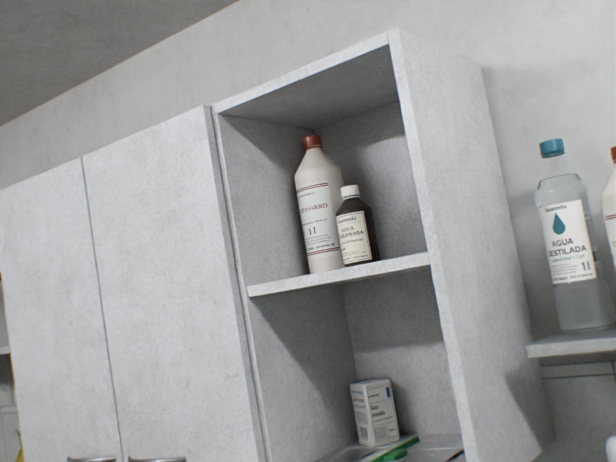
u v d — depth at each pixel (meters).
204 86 1.579
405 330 1.254
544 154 1.035
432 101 0.982
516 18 1.146
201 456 1.152
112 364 1.286
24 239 1.452
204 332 1.141
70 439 1.370
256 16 1.482
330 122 1.328
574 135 1.095
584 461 1.089
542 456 1.128
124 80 1.746
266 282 1.158
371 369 1.298
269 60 1.463
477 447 0.885
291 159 1.283
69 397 1.369
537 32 1.126
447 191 0.963
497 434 0.941
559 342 0.920
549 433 1.097
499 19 1.164
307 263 1.261
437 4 1.231
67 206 1.360
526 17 1.137
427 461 1.034
